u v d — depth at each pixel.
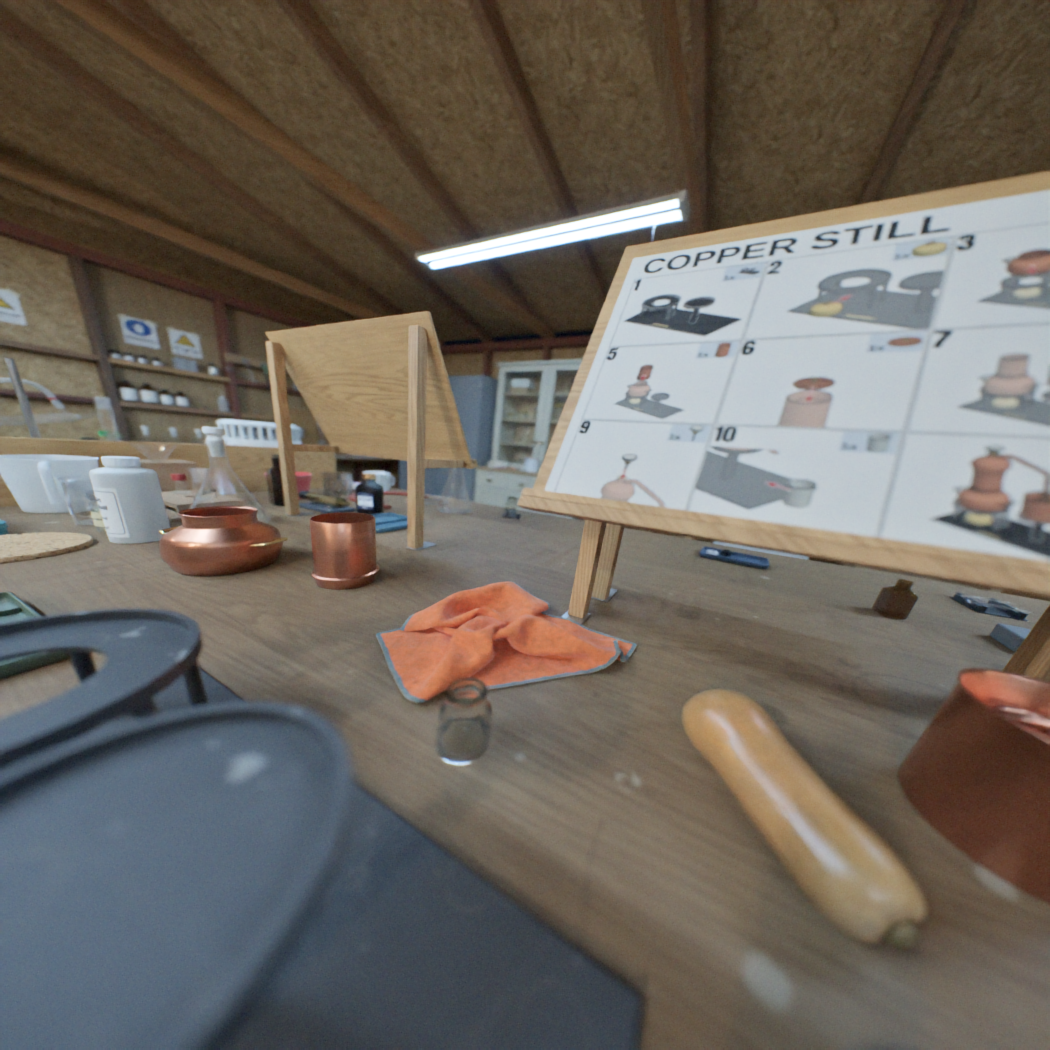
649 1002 0.131
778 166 1.370
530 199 1.704
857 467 0.204
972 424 0.189
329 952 0.134
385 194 1.823
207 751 0.113
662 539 0.882
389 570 0.531
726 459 0.233
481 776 0.214
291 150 1.168
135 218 1.650
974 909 0.168
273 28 1.218
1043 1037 0.130
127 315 2.142
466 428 2.851
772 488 0.218
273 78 1.374
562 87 1.240
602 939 0.147
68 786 0.099
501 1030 0.119
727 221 1.638
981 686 0.227
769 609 0.502
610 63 1.154
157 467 0.795
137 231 2.089
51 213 1.837
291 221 2.141
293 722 0.125
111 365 2.141
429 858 0.167
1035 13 0.909
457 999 0.125
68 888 0.078
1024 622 0.531
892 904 0.142
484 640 0.311
